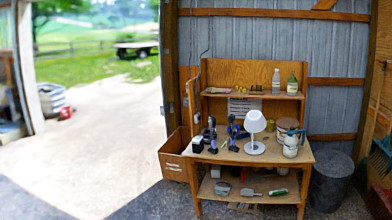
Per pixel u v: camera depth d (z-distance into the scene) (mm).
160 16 1609
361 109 1932
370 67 1807
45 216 866
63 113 2546
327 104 2000
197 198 1345
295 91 1600
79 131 2353
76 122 2591
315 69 1934
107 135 2448
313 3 1857
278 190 1437
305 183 1321
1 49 1864
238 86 1757
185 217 1361
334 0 1813
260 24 1884
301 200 1363
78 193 1267
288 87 1610
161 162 1346
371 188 1331
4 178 961
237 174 1644
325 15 1830
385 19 1560
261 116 1348
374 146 1483
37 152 1569
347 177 1394
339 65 1930
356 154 1917
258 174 1699
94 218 1076
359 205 1538
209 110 1786
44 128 2061
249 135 1600
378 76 1653
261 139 1574
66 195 1182
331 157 1558
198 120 1547
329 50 1911
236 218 1426
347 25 1884
